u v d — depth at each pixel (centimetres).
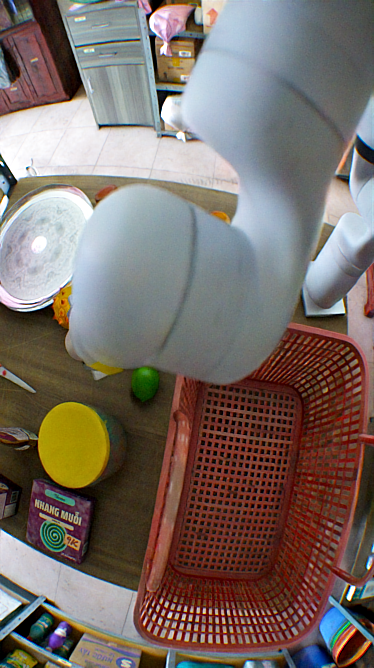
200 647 27.0
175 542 49.8
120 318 10.7
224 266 11.0
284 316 11.2
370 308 137.8
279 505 48.2
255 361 12.6
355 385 34.8
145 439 56.0
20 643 85.2
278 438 51.5
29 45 164.1
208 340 11.6
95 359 24.5
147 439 55.9
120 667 92.6
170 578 48.2
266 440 51.8
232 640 112.3
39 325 65.1
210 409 55.1
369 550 91.6
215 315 11.2
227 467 51.9
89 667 87.8
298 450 49.8
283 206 8.8
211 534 49.1
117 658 99.8
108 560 50.9
